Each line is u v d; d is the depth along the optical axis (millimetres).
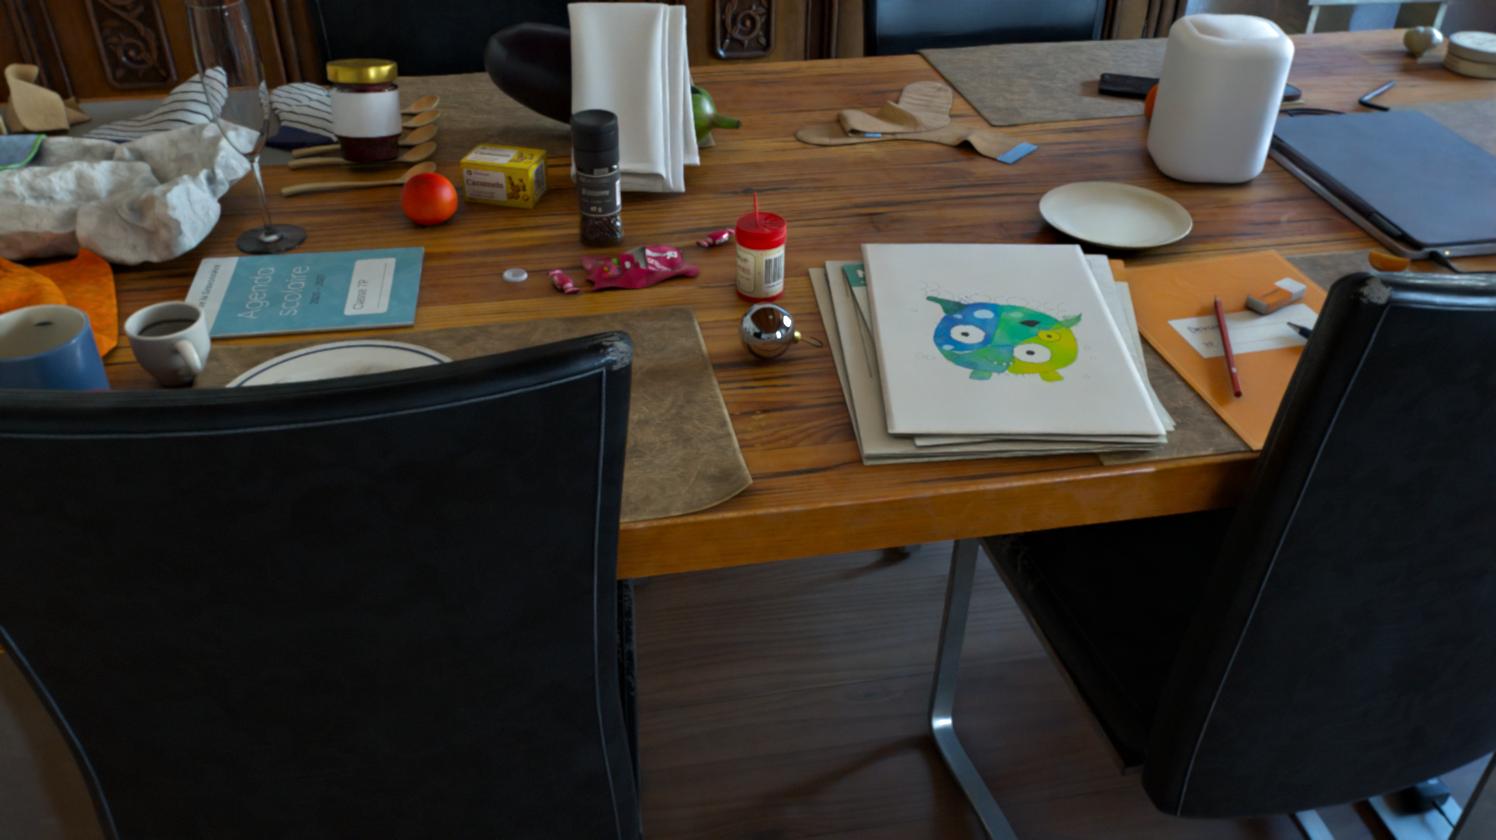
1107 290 1143
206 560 723
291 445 664
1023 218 1306
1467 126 1530
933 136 1483
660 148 1317
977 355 1046
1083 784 1635
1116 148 1465
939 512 935
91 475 663
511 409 680
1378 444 847
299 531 715
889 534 938
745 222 1130
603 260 1204
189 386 1027
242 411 648
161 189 1167
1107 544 1315
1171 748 1076
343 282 1166
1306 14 2947
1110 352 1052
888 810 1598
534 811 946
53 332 956
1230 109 1324
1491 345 785
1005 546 1335
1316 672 1020
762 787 1625
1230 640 993
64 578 729
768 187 1363
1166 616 1228
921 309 1111
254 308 1124
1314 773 1102
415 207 1252
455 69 1845
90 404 644
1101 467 949
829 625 1873
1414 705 1077
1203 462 958
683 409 1005
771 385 1037
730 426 986
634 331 1105
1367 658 1021
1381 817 1580
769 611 1897
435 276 1188
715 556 918
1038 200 1343
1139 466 951
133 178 1256
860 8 2505
